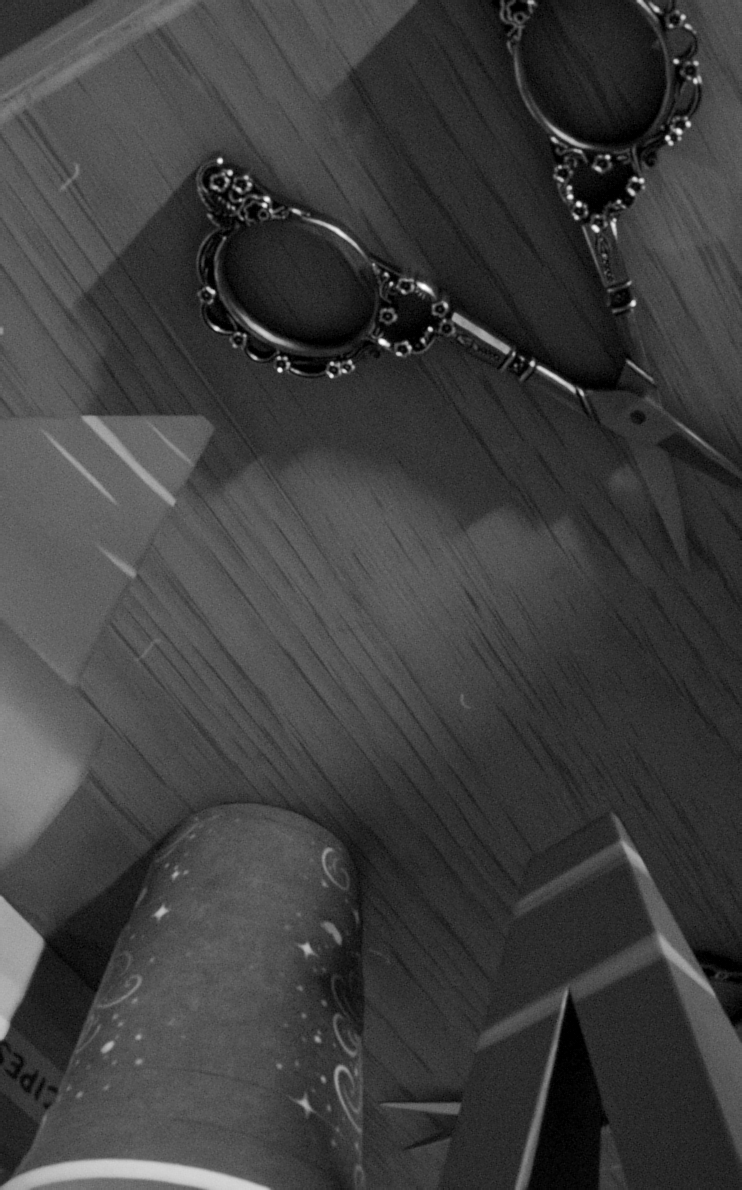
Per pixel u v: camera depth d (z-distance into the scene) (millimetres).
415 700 320
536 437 279
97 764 340
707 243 252
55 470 90
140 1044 280
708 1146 105
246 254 263
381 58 239
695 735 318
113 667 323
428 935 364
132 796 345
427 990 376
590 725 319
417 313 266
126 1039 283
